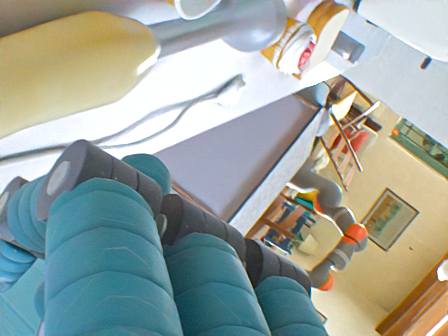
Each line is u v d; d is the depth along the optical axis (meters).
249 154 1.435
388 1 0.768
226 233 0.108
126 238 0.080
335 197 3.442
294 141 1.397
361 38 1.097
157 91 0.473
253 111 1.470
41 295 0.144
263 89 0.733
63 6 0.302
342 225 3.287
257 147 1.436
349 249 3.084
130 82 0.299
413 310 5.593
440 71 1.407
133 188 0.098
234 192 1.413
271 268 0.112
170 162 1.480
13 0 0.269
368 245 7.056
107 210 0.085
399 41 1.459
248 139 1.449
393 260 6.874
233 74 0.598
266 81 0.720
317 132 1.608
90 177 0.093
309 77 0.918
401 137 6.429
